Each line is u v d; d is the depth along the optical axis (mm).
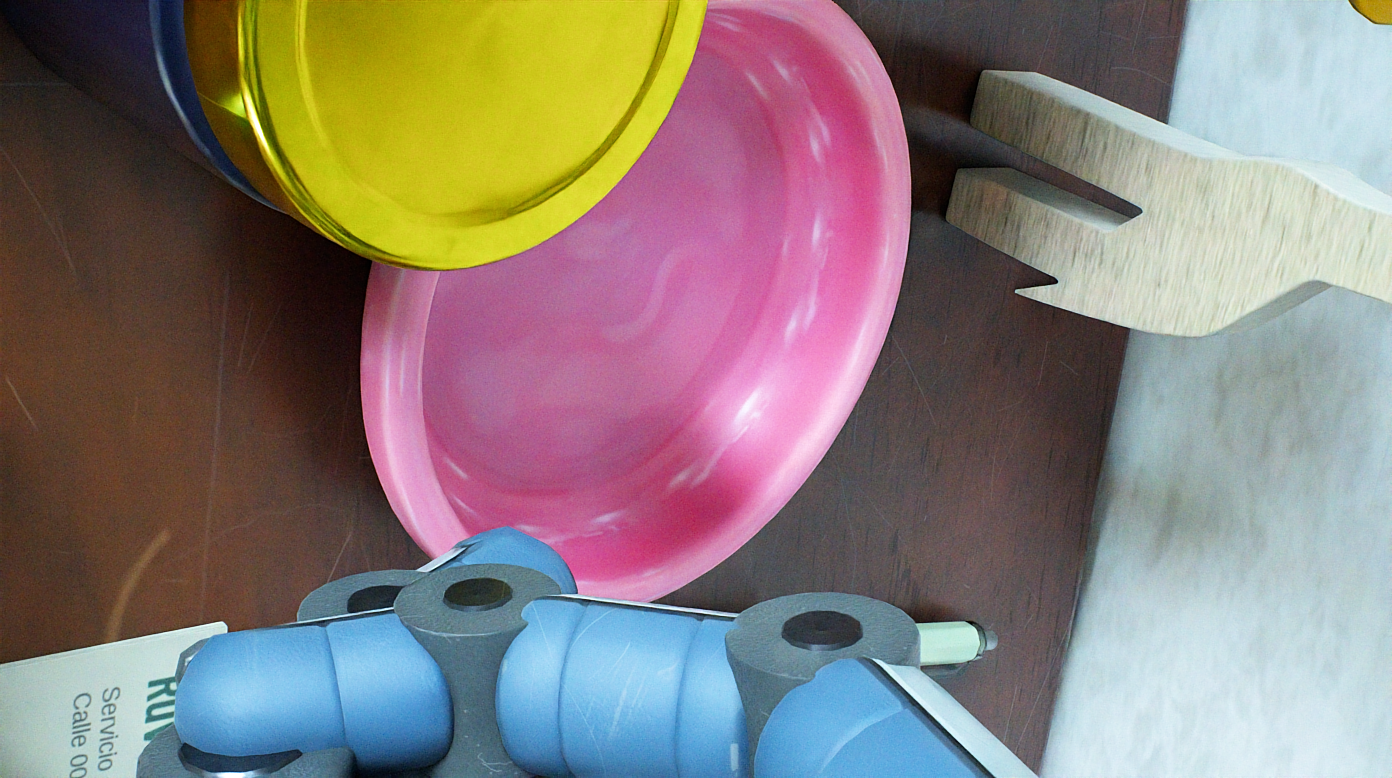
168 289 301
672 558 370
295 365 325
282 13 203
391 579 209
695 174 361
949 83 418
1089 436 520
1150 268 396
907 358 447
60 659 312
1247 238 379
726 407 389
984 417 480
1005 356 476
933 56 411
